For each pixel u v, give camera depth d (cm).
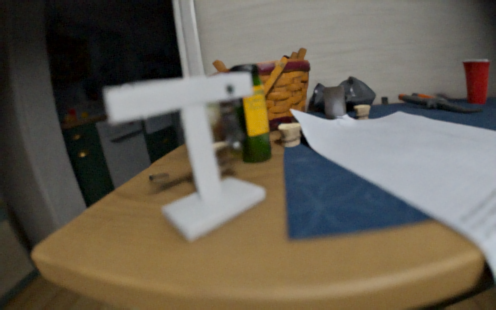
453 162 13.3
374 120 31.7
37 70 81.9
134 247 10.6
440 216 8.3
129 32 265.9
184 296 7.6
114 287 8.3
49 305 71.5
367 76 55.4
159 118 234.9
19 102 72.8
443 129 22.0
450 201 9.1
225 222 12.3
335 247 8.8
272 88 33.8
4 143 84.9
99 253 10.0
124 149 176.6
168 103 11.2
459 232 7.1
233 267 8.7
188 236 10.9
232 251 9.7
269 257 9.0
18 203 97.7
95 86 209.3
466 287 6.0
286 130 24.8
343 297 6.6
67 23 146.9
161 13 354.2
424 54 50.5
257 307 7.2
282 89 34.2
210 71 60.8
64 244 10.8
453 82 51.0
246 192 14.3
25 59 73.5
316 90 54.2
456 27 45.7
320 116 45.1
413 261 6.7
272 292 7.2
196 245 10.5
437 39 48.3
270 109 35.4
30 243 108.4
